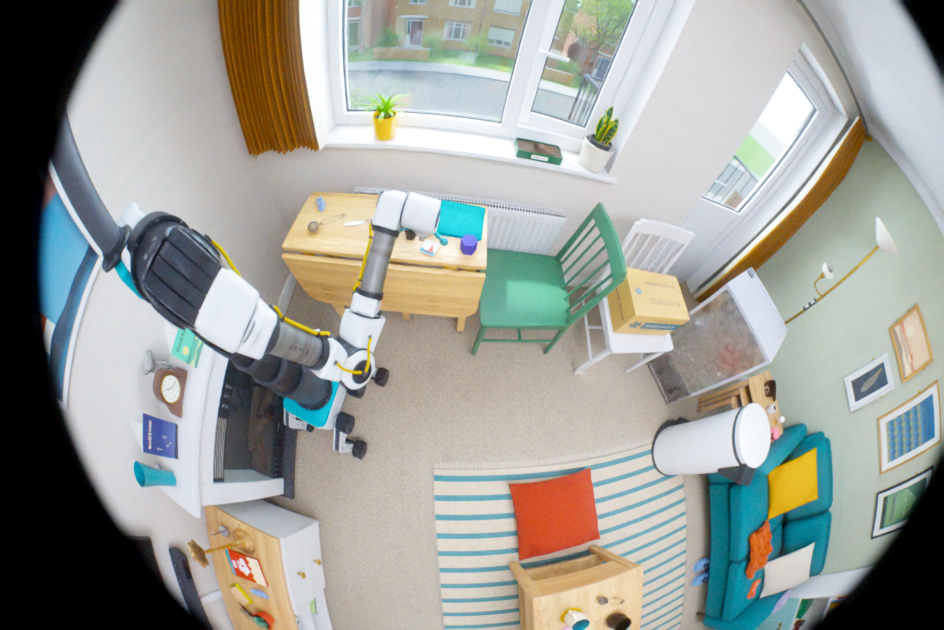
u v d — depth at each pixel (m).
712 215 1.617
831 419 0.751
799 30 0.385
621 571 0.598
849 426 0.568
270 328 0.293
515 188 1.247
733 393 1.288
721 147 1.004
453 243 1.007
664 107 0.885
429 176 1.161
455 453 1.172
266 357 0.512
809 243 1.237
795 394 1.156
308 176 1.064
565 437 1.330
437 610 0.568
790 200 1.232
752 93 0.737
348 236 0.917
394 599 0.559
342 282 0.977
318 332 0.413
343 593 0.483
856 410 0.560
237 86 0.520
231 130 0.664
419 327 1.532
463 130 1.116
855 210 0.790
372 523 0.830
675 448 1.158
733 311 1.077
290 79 0.599
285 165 0.984
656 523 1.026
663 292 1.229
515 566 0.786
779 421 0.994
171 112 0.299
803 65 0.578
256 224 1.005
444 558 0.800
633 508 1.093
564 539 0.860
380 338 1.433
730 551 0.618
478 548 0.871
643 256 1.724
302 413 0.778
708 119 0.896
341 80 0.836
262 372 0.501
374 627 0.373
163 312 0.128
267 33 0.414
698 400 1.594
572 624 0.361
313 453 0.952
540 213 1.286
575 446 1.306
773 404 1.059
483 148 1.067
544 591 0.546
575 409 1.439
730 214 1.581
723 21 0.523
